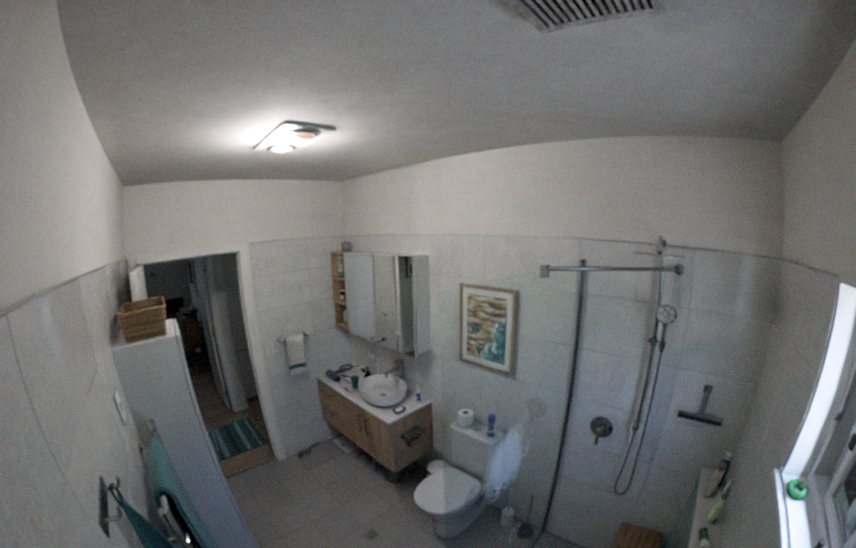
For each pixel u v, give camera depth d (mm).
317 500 2309
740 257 1083
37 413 196
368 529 2062
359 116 1203
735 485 927
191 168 1569
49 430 219
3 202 137
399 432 2348
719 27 375
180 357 1086
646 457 1491
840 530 204
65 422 291
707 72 579
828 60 237
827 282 495
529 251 1821
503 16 541
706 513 966
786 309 839
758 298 1043
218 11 379
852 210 341
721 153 1055
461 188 2068
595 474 1714
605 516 1682
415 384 2692
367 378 2699
